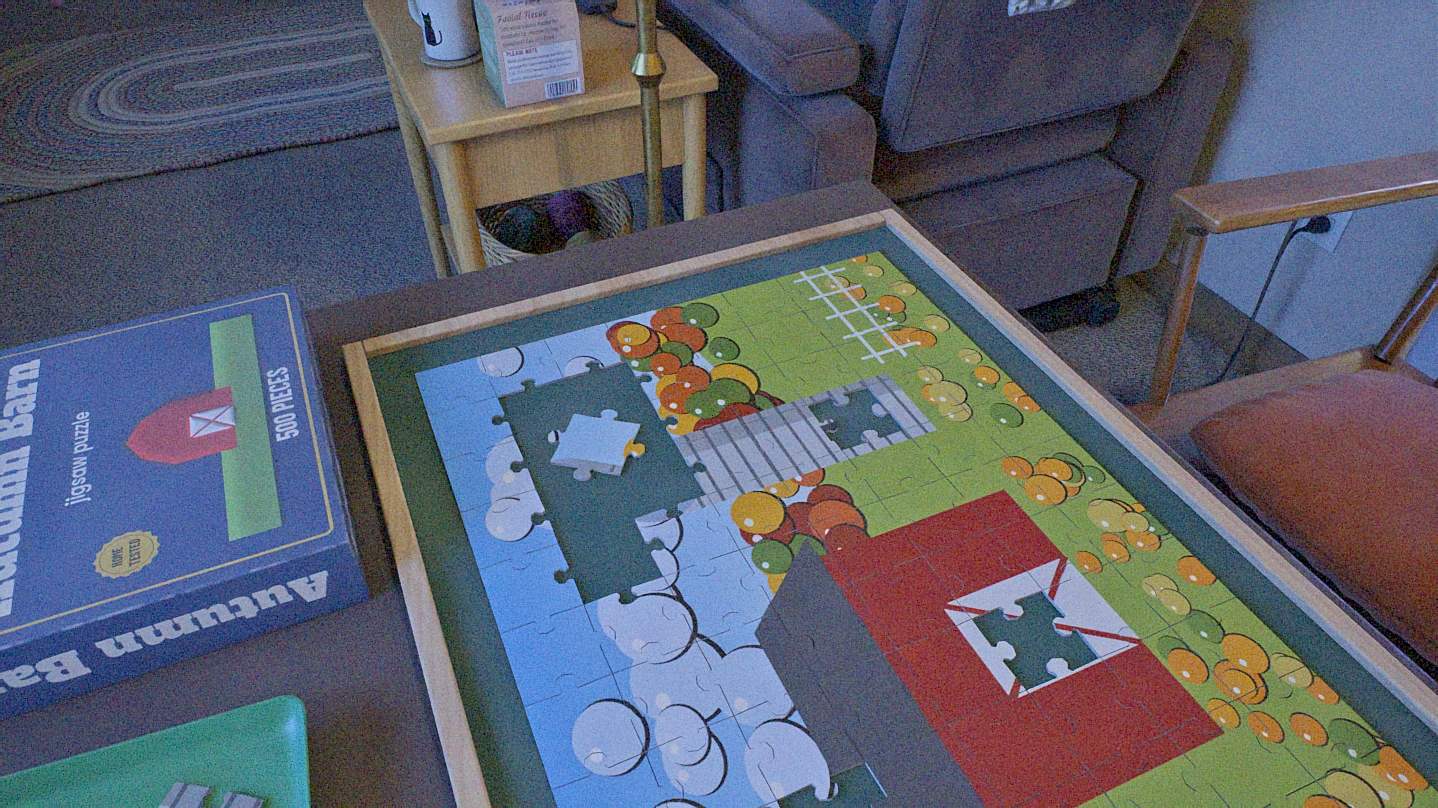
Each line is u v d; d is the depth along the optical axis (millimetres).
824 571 535
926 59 1293
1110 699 475
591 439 614
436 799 452
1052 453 602
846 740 460
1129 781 444
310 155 2426
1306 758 452
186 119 2556
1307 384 996
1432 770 450
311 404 583
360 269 2050
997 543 549
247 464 545
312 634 520
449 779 459
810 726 466
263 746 468
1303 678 483
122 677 498
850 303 719
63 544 503
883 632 505
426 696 492
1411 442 892
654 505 575
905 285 736
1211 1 1553
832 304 719
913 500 573
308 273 2040
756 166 1506
